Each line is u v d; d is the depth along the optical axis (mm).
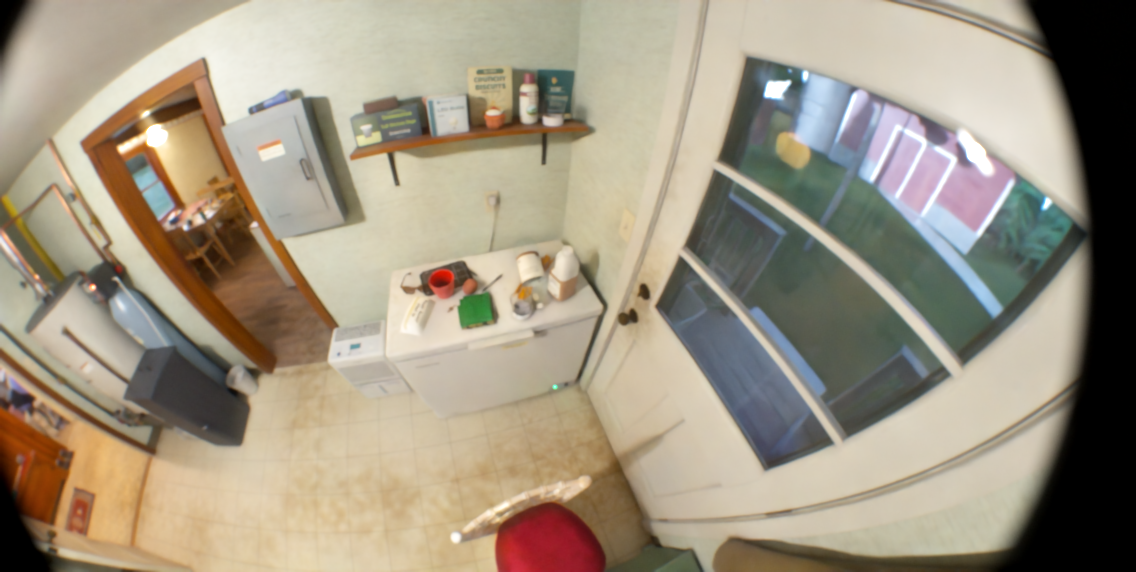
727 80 424
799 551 275
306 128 740
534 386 1499
